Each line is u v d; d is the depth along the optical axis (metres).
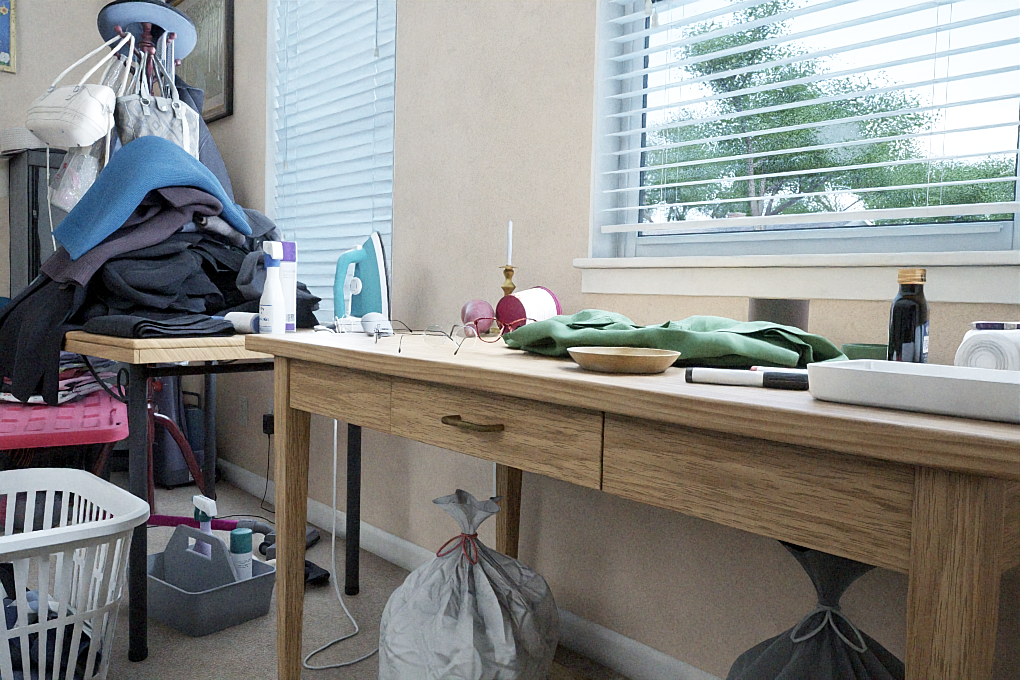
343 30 2.878
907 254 1.357
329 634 2.048
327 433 2.930
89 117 2.751
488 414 1.141
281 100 3.246
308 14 3.049
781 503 0.804
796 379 0.895
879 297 1.412
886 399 0.758
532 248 2.096
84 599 1.592
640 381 0.946
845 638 1.102
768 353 1.119
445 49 2.362
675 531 1.768
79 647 1.684
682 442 0.893
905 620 1.401
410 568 2.522
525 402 1.082
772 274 1.567
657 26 1.787
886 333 1.417
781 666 1.138
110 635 1.678
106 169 2.153
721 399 0.801
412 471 2.526
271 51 3.253
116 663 1.858
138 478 1.845
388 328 1.585
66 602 1.569
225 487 3.506
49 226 3.680
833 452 0.762
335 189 2.923
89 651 1.623
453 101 2.337
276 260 1.943
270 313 1.922
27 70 4.012
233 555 2.134
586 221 1.952
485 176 2.234
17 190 3.818
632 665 1.850
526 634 1.559
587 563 1.968
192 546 2.349
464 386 1.107
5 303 3.594
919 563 0.697
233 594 2.063
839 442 0.707
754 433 0.771
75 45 4.141
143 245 1.992
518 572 1.673
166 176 2.040
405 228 2.532
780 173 1.587
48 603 1.716
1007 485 0.717
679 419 0.836
